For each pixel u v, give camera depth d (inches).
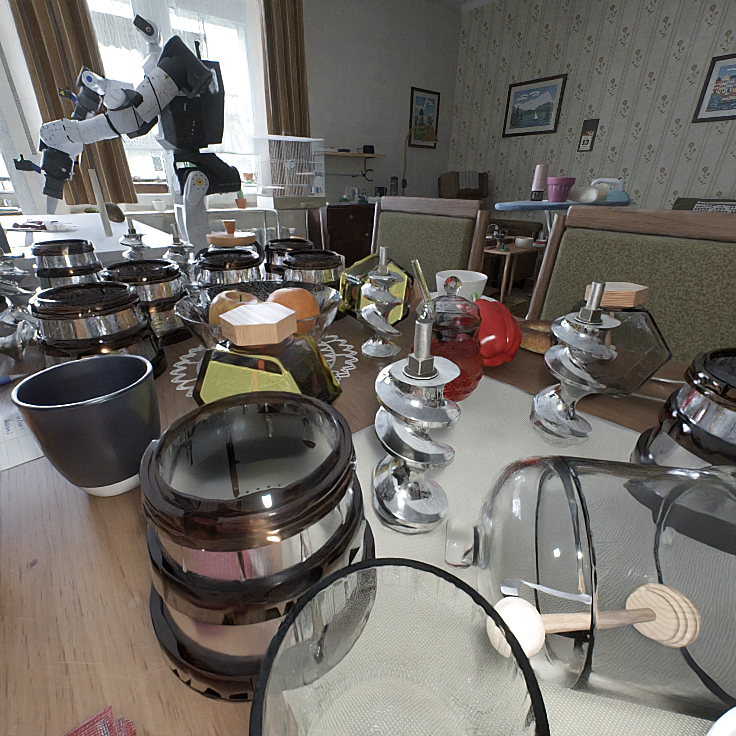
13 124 87.16
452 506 11.46
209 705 7.09
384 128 147.56
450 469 12.93
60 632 8.20
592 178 130.66
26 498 11.62
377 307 19.14
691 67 105.07
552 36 128.78
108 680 7.43
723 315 21.87
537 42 132.75
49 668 7.60
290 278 25.57
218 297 19.25
